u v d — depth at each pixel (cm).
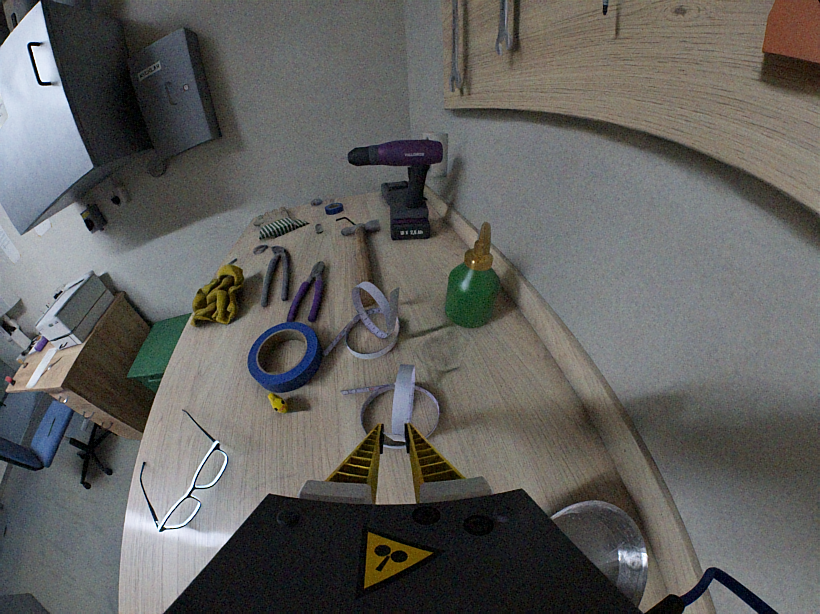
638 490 13.9
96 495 56.6
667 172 10.4
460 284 31.3
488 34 19.5
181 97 41.3
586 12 7.4
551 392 26.5
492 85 24.5
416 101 61.9
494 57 21.1
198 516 16.4
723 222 7.0
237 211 83.8
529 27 13.5
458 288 31.5
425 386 29.2
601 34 7.8
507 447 22.5
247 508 18.2
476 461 21.9
